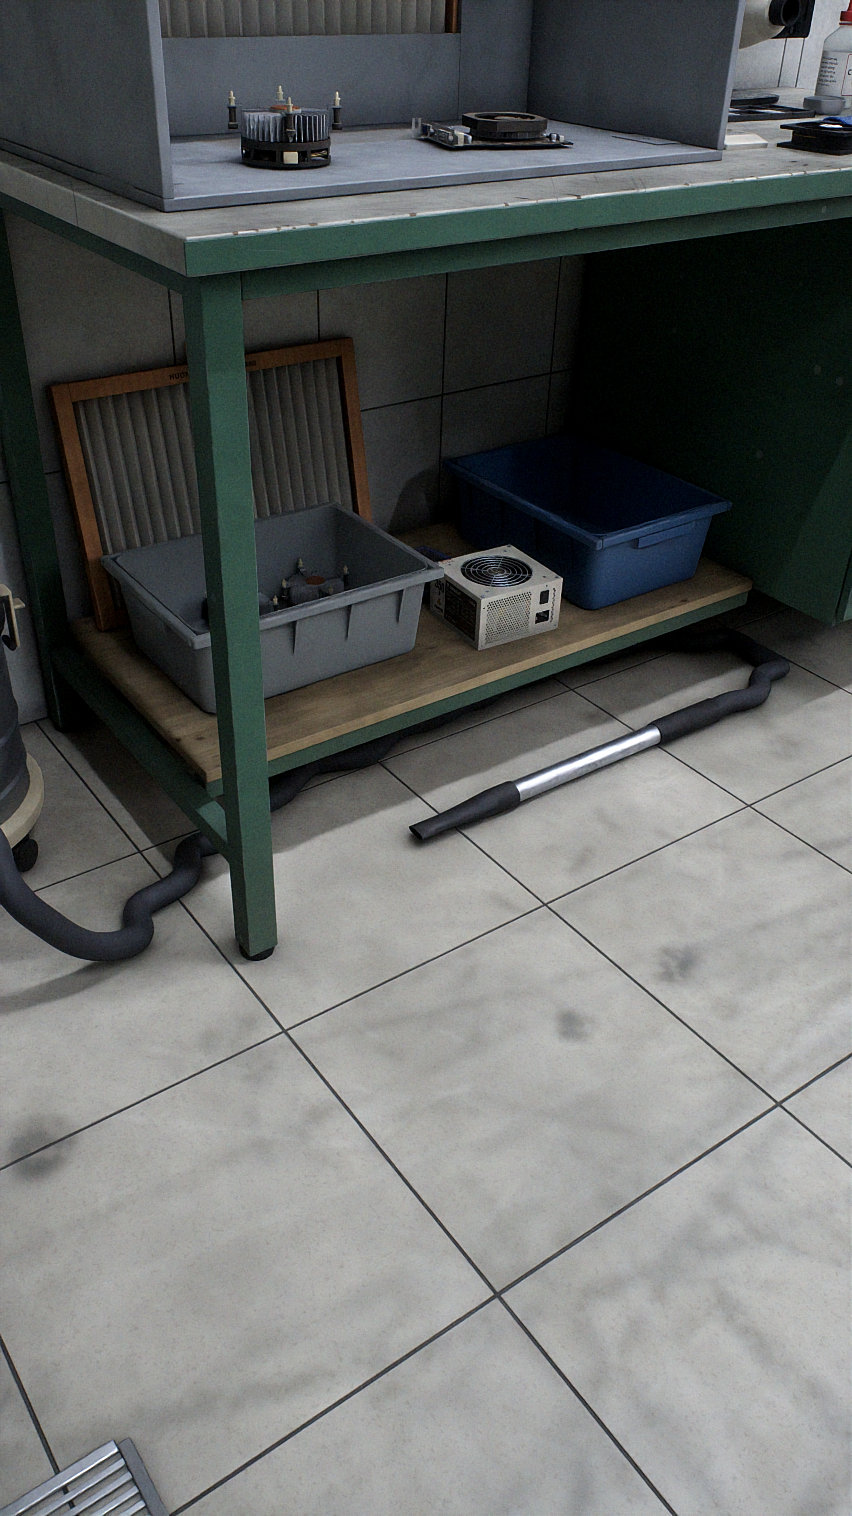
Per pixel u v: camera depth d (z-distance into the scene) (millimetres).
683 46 1394
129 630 1826
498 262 1203
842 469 1818
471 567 1844
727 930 1558
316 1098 1315
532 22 1573
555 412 2267
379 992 1450
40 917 1325
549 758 1876
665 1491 989
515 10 1550
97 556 1773
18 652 1850
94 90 1099
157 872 1626
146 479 1794
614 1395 1054
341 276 1107
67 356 1675
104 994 1435
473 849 1683
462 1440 1019
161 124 1024
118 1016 1407
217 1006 1424
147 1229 1177
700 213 1297
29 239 1573
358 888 1607
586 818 1749
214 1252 1158
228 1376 1059
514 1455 1010
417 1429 1026
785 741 1934
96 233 1123
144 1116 1289
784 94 2090
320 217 1064
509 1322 1107
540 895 1605
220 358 1070
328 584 1859
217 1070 1344
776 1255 1171
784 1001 1455
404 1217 1195
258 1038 1384
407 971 1483
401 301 1951
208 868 1634
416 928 1545
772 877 1649
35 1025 1392
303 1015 1416
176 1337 1087
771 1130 1295
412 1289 1132
